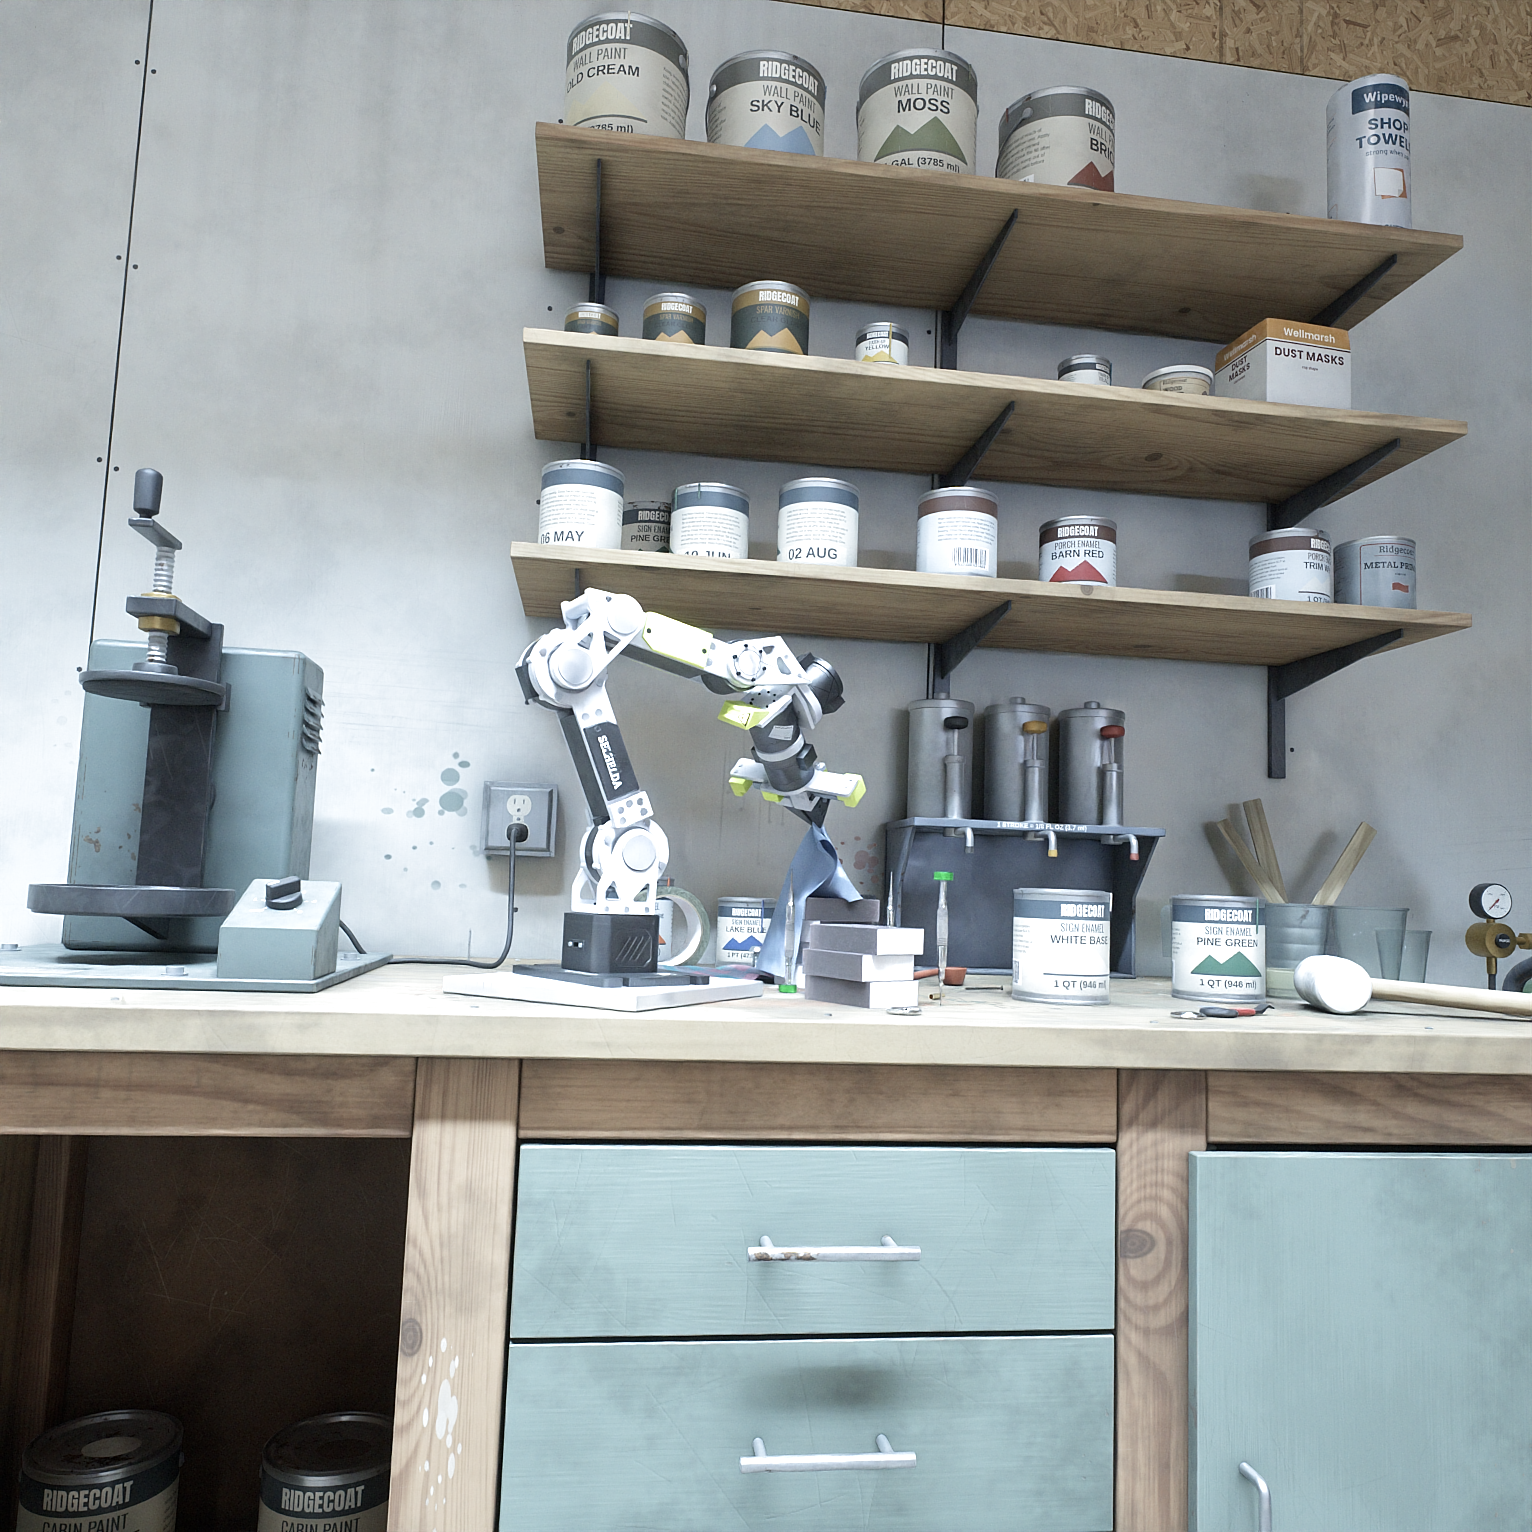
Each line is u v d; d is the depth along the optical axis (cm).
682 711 179.0
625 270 180.8
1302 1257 110.0
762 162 152.6
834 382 154.3
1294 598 165.7
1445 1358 111.0
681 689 179.3
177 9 178.2
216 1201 160.8
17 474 168.8
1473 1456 110.5
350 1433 146.1
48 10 175.5
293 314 176.4
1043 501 190.5
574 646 118.5
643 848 120.5
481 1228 101.9
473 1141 102.5
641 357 149.1
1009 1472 106.1
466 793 173.4
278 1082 101.0
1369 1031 113.7
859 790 135.4
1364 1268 110.7
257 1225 161.3
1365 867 192.5
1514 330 205.9
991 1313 107.2
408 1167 164.7
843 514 154.0
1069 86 167.2
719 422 169.1
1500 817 196.8
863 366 151.9
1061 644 181.6
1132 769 188.4
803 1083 107.3
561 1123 104.0
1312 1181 110.8
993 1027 107.8
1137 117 199.4
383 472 176.1
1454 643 198.6
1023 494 190.1
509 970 148.9
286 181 178.1
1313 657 182.6
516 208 182.7
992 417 163.8
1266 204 201.3
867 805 181.7
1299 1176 110.7
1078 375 164.7
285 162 178.3
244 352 174.8
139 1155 160.0
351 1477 135.5
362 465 175.7
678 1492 102.0
